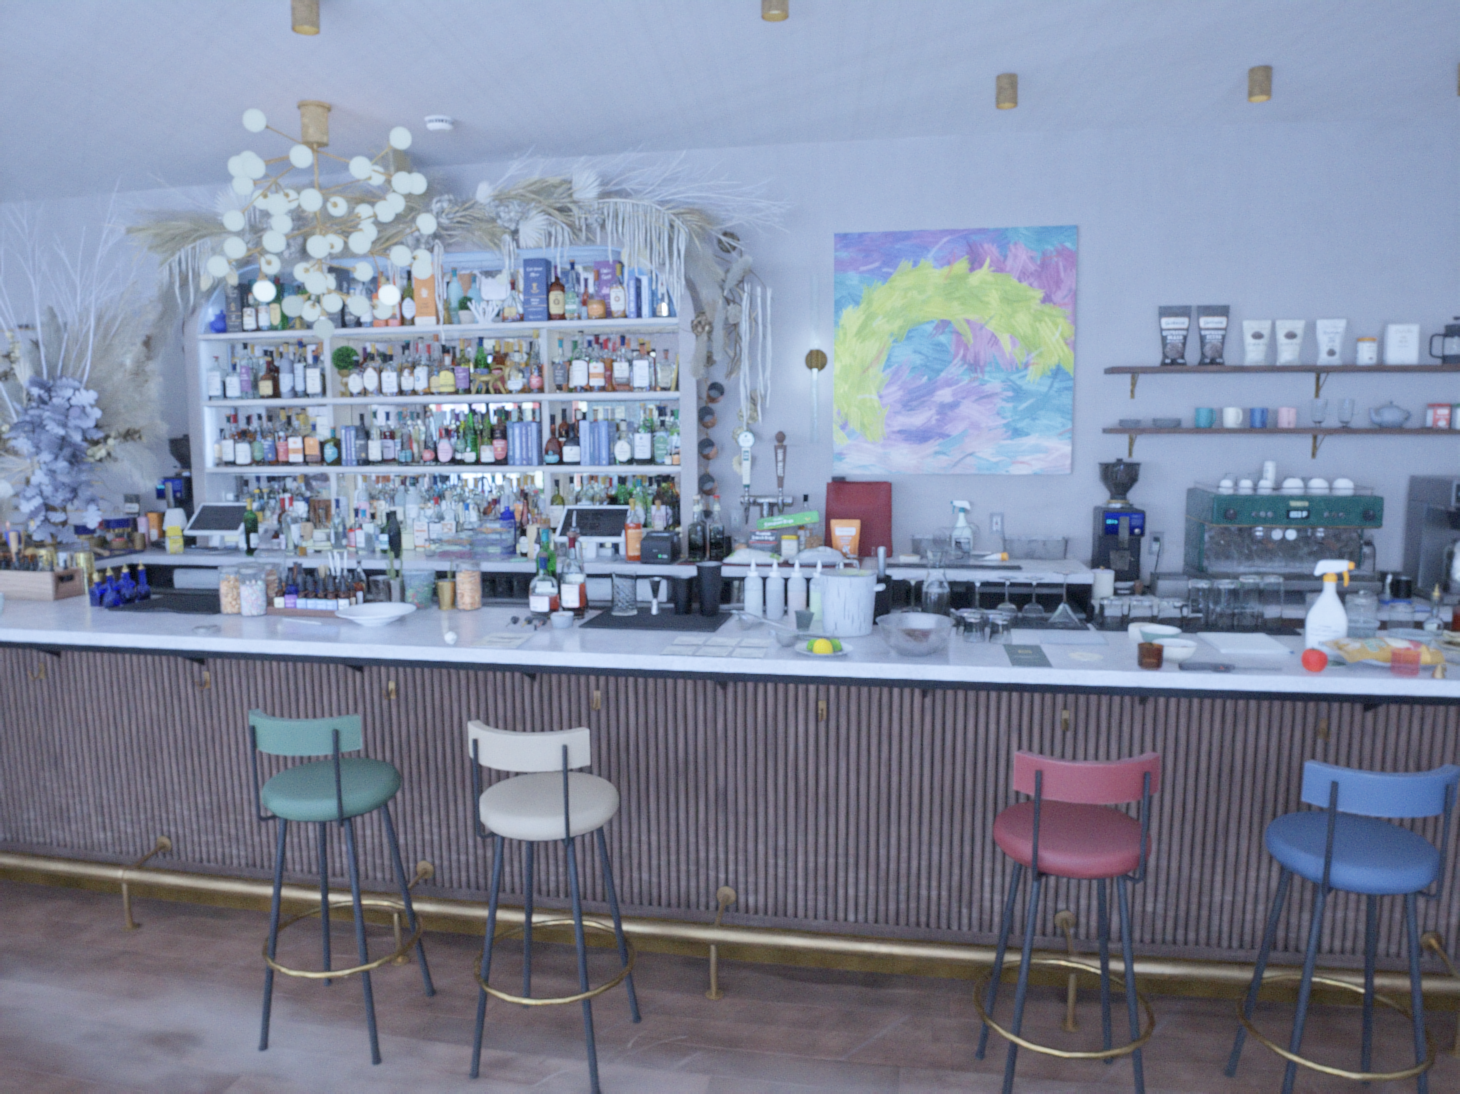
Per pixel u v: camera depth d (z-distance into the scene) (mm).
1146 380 4914
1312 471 4821
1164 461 4945
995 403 5021
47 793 3715
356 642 3129
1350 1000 2928
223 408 5761
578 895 2603
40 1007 2964
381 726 3409
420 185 4429
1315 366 4552
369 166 4106
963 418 5059
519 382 5223
